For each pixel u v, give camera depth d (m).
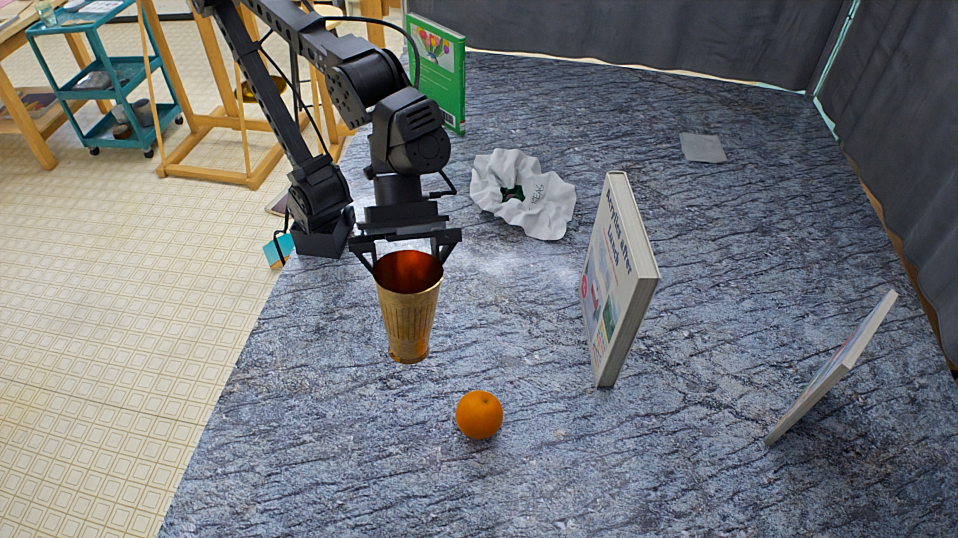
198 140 2.639
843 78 1.323
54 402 1.629
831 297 0.951
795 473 0.722
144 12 2.281
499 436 0.762
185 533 0.650
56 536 1.335
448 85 1.193
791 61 1.442
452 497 0.701
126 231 2.198
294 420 0.770
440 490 0.707
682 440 0.760
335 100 0.575
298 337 0.869
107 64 2.117
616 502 0.699
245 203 2.325
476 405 0.722
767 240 1.051
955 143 0.886
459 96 1.184
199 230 2.206
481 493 0.706
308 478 0.712
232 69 3.201
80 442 1.541
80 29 1.986
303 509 0.682
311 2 2.004
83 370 1.721
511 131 1.285
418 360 0.666
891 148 1.096
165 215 2.269
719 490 0.708
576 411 0.791
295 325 0.885
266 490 0.697
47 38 3.755
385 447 0.747
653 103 1.401
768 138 1.312
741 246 1.037
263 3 0.624
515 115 1.334
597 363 0.807
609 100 1.401
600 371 0.789
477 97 1.391
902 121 1.051
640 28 1.462
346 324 0.890
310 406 0.786
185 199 2.343
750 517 0.681
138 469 1.499
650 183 1.163
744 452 0.746
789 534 0.662
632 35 1.476
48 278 2.005
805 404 0.657
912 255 1.010
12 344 1.777
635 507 0.694
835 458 0.735
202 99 2.952
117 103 2.709
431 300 0.598
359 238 0.624
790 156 1.262
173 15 3.781
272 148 2.522
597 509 0.692
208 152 2.590
